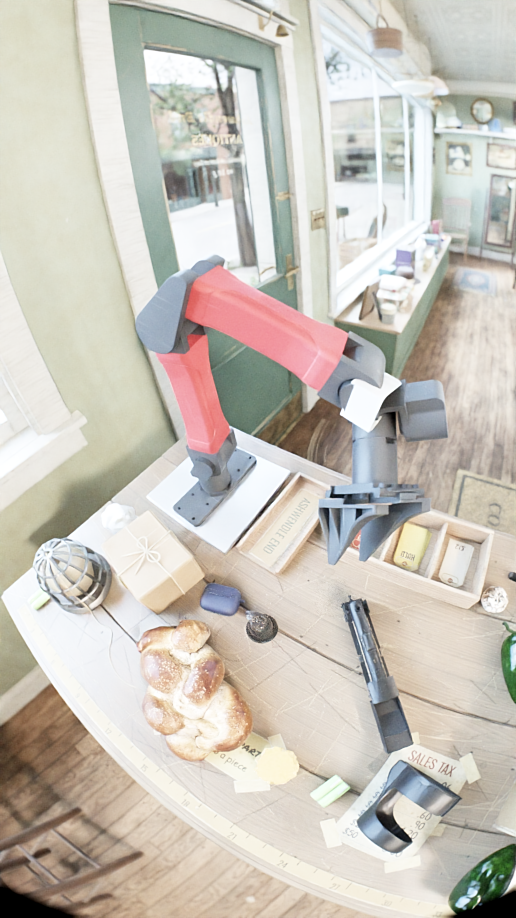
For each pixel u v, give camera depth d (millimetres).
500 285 3751
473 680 265
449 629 343
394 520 351
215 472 546
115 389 926
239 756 229
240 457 684
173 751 217
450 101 3845
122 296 871
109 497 981
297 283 1679
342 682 312
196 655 334
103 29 508
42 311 686
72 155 622
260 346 371
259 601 438
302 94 1272
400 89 1877
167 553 443
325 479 636
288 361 366
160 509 607
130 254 834
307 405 2117
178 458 724
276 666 345
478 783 129
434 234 4121
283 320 351
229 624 407
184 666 317
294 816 147
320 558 493
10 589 429
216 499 596
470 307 3242
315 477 643
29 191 571
